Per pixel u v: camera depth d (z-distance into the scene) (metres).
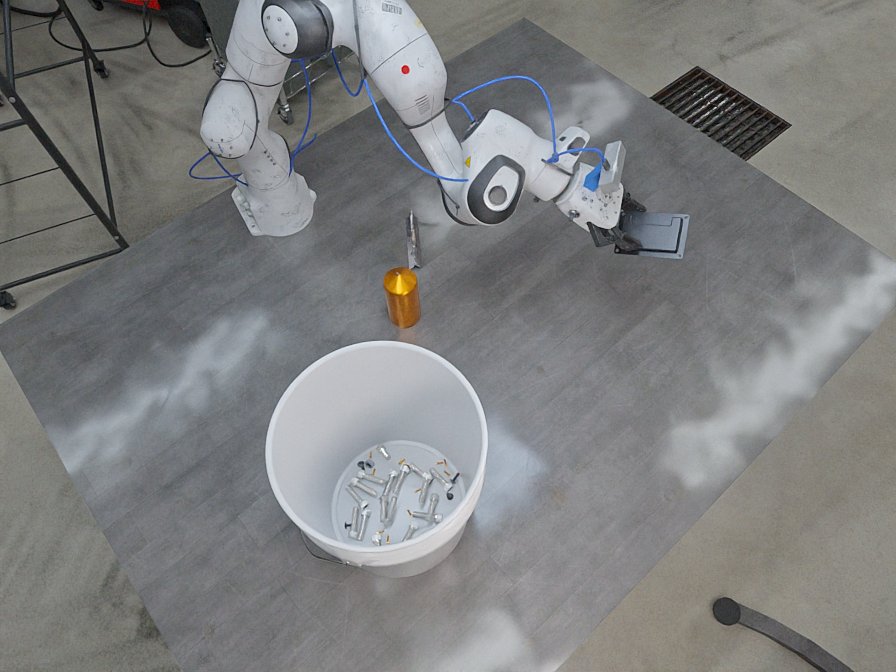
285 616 1.067
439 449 1.192
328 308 1.372
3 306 2.194
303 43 0.909
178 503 1.166
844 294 1.367
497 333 1.334
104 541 1.829
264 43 1.023
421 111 0.973
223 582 1.096
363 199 1.525
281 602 1.078
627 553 1.108
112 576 1.780
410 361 0.934
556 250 1.439
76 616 1.729
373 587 1.088
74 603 1.746
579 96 1.694
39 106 2.774
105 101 2.779
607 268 1.412
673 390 1.261
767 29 2.947
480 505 1.155
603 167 0.979
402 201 1.520
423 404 1.052
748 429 1.217
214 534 1.137
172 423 1.245
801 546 1.787
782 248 1.431
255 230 1.471
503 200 0.986
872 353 2.088
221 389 1.281
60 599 1.751
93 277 1.426
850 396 2.013
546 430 1.224
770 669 1.634
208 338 1.341
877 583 1.732
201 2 2.461
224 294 1.396
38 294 2.269
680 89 2.765
